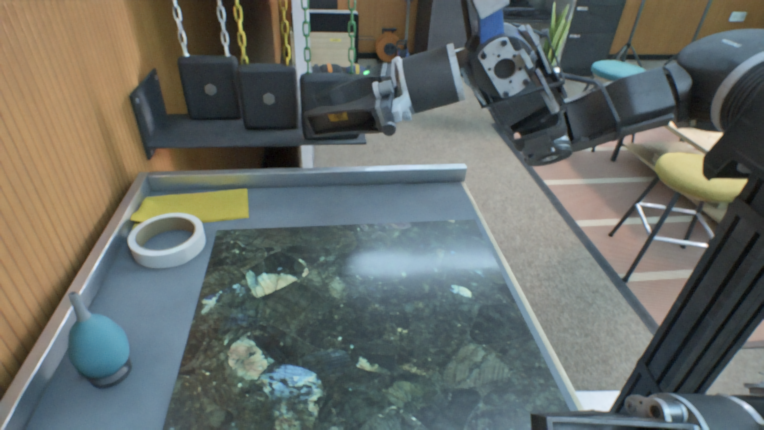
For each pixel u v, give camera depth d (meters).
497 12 0.396
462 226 0.734
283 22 0.820
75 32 0.625
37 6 0.541
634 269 1.920
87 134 0.646
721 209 2.215
